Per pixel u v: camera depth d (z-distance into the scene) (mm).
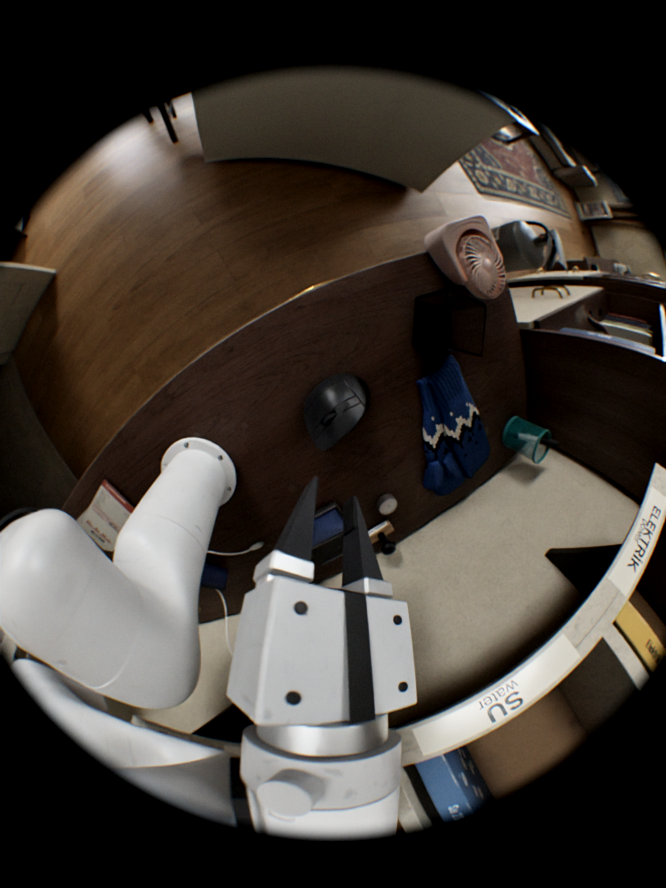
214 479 271
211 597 449
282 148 363
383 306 274
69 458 791
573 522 285
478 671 202
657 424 104
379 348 300
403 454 388
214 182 452
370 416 342
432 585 381
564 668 54
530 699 53
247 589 457
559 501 339
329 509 381
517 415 429
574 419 328
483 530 413
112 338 668
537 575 270
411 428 369
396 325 290
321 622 79
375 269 247
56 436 707
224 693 300
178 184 387
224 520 360
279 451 331
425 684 226
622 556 77
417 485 429
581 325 347
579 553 190
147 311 683
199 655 106
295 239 719
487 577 331
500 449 458
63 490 836
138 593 94
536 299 466
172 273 644
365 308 271
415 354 315
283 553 105
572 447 361
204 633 479
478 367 349
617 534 187
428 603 354
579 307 319
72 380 649
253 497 354
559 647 72
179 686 71
